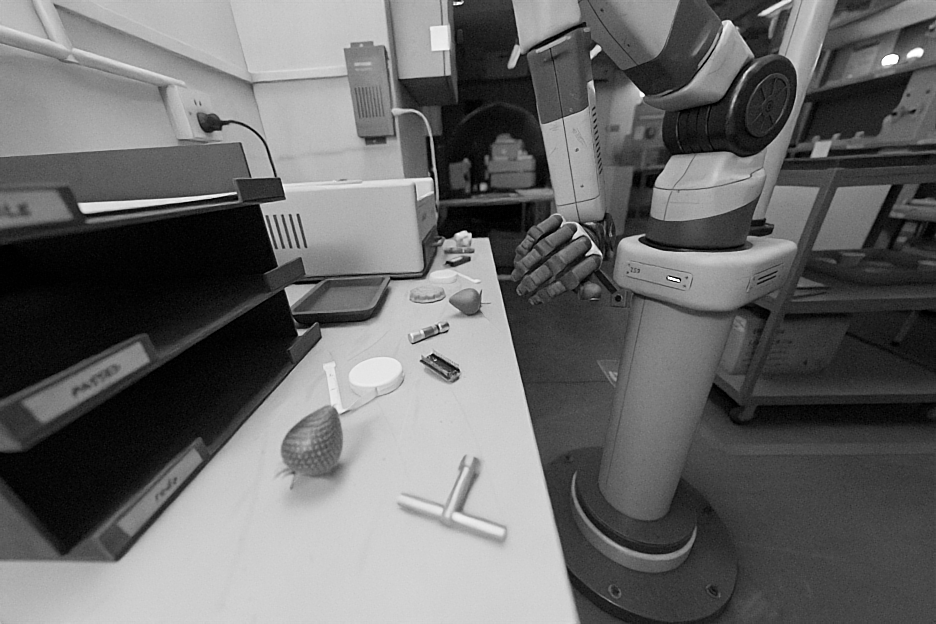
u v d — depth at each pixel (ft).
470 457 0.688
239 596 0.516
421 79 2.952
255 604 0.505
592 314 7.199
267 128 2.938
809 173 2.913
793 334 3.896
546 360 5.581
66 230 0.512
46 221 0.487
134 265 1.228
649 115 19.055
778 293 3.239
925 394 3.603
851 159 2.815
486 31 19.621
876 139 7.105
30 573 0.563
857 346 4.630
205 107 2.173
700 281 1.619
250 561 0.563
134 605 0.512
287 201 1.823
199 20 2.288
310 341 1.248
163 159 1.066
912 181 2.719
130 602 0.516
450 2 3.121
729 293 1.596
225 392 1.002
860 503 3.051
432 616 0.480
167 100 1.993
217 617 0.492
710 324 1.816
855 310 3.218
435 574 0.530
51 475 0.740
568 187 1.479
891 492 3.133
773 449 3.655
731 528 2.904
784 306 3.221
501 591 0.504
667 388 2.039
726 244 1.635
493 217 15.782
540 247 1.046
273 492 0.686
